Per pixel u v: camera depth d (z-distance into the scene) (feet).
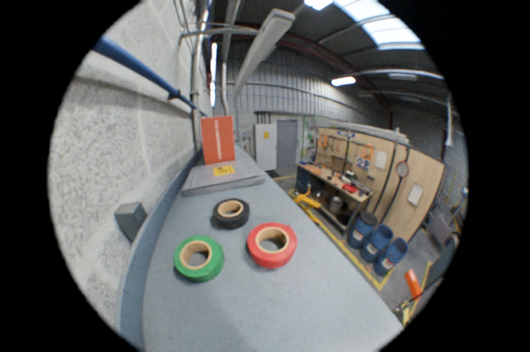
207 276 0.281
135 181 0.525
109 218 0.242
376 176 4.954
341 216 6.632
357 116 18.739
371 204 5.369
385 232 3.569
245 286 0.289
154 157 0.808
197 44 1.342
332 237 5.984
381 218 4.529
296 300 0.229
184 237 0.465
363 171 5.893
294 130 15.642
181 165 1.536
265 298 0.247
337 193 8.407
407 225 2.604
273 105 13.789
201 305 0.201
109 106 0.206
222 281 0.300
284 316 0.182
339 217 6.584
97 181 0.196
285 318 0.175
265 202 0.740
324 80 13.808
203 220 0.587
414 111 8.869
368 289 0.168
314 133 16.747
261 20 4.736
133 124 0.474
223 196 0.810
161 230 0.476
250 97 12.615
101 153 0.221
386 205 4.253
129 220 0.312
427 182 1.582
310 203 7.095
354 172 6.632
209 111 6.237
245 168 1.121
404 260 2.188
